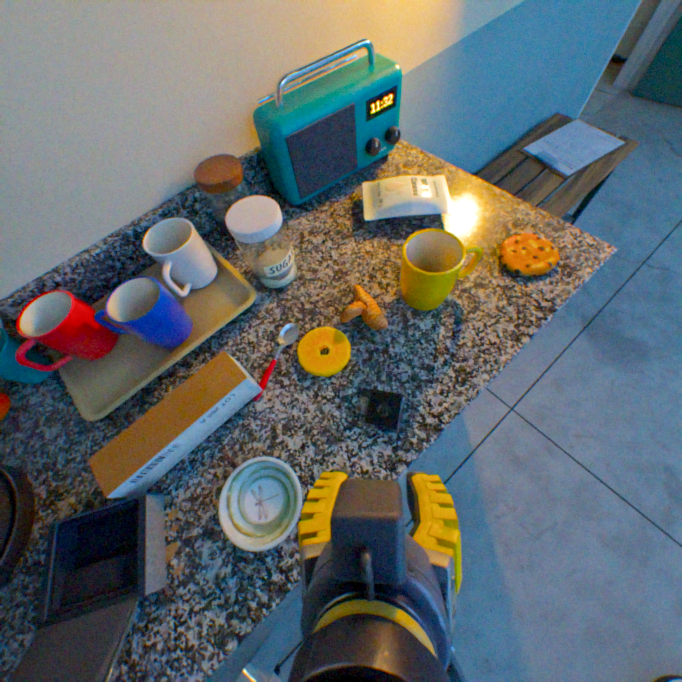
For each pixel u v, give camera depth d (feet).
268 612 1.052
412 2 1.903
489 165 3.867
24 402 1.507
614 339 4.229
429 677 0.241
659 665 2.821
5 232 1.336
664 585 3.061
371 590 0.306
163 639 1.046
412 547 0.374
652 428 3.695
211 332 1.512
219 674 3.088
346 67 1.643
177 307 1.444
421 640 0.287
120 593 1.027
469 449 3.788
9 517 1.205
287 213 1.924
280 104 1.507
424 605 0.320
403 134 2.616
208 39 1.373
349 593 0.316
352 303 1.578
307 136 1.570
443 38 2.242
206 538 1.169
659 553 3.174
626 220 5.114
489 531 3.398
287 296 1.638
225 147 1.718
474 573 3.248
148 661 1.024
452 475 3.679
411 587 0.322
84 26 1.119
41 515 1.264
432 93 2.531
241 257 1.796
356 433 1.287
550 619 3.031
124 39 1.205
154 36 1.254
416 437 1.257
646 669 2.818
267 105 1.550
